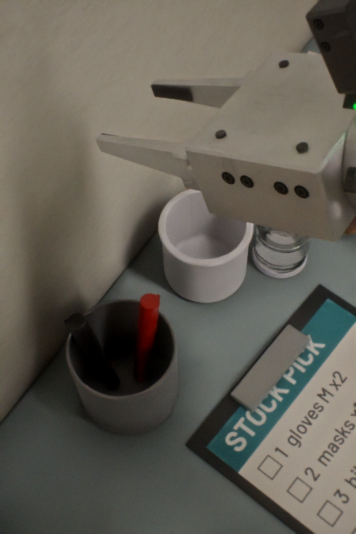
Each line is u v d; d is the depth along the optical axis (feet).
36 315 2.371
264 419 2.491
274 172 1.251
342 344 2.627
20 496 2.383
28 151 1.898
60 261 2.338
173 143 1.461
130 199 2.569
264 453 2.432
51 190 2.087
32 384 2.584
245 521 2.334
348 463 2.412
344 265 2.806
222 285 2.628
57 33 1.770
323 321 2.674
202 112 2.753
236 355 2.623
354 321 2.672
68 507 2.363
